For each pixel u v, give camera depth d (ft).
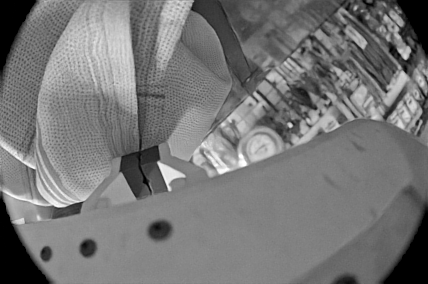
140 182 0.285
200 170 0.238
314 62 4.475
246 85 0.984
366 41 3.892
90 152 0.264
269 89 4.803
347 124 0.223
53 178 0.219
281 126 4.710
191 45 0.374
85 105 0.224
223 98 0.419
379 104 3.801
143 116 0.301
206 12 0.379
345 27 4.049
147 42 0.225
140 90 0.279
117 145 0.310
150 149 0.311
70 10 0.166
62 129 0.206
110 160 0.305
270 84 4.535
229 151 4.889
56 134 0.201
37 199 0.286
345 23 3.975
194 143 0.428
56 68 0.166
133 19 0.190
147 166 0.278
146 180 0.301
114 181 0.249
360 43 3.814
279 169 0.177
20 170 0.229
